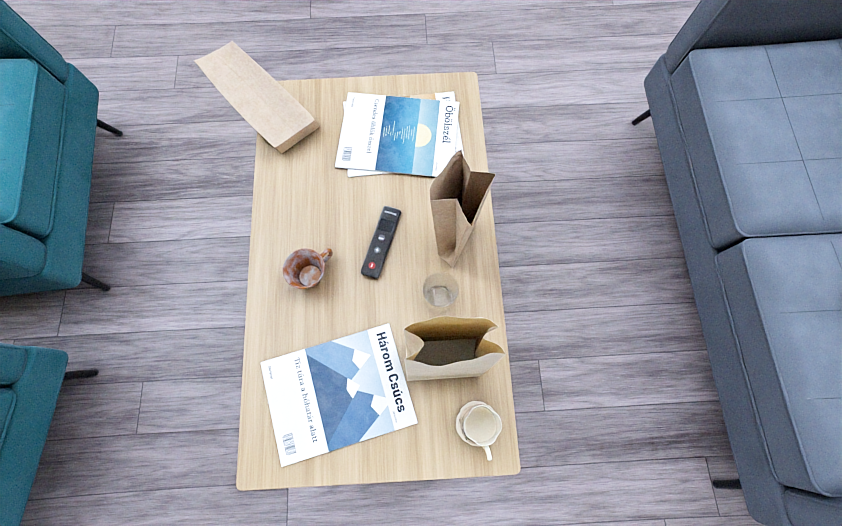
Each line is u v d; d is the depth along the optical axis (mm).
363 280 981
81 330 1400
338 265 991
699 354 1376
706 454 1293
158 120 1624
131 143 1596
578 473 1278
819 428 905
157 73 1684
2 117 1118
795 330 962
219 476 1277
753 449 1057
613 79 1675
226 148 1590
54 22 1750
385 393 907
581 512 1249
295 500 1259
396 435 888
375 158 1058
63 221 1223
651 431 1311
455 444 883
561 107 1638
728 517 1246
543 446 1300
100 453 1296
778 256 1009
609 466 1284
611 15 1763
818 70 1153
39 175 1153
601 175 1557
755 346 1021
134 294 1434
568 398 1339
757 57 1170
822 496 918
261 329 950
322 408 898
